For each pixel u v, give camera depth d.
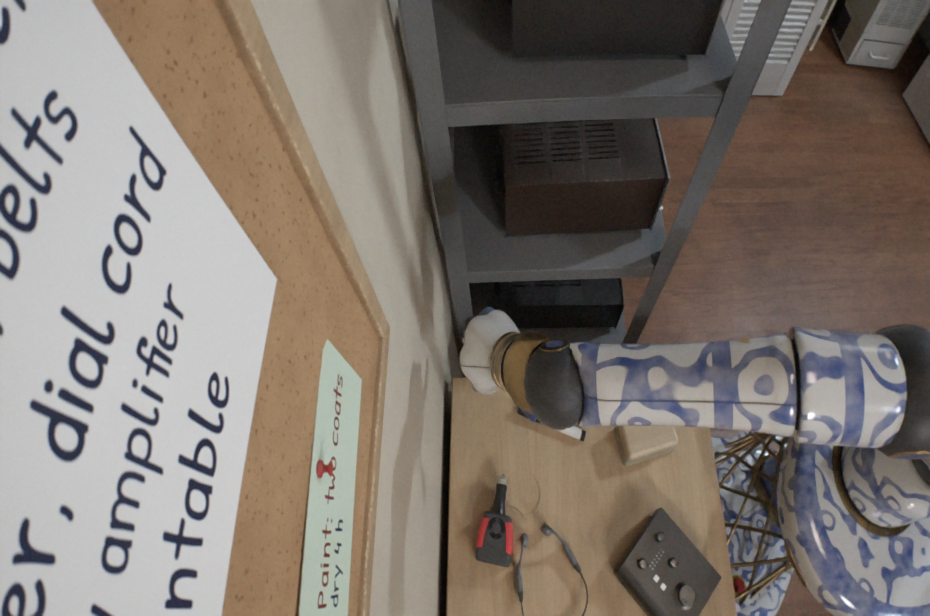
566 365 0.455
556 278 0.943
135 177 0.136
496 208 0.985
